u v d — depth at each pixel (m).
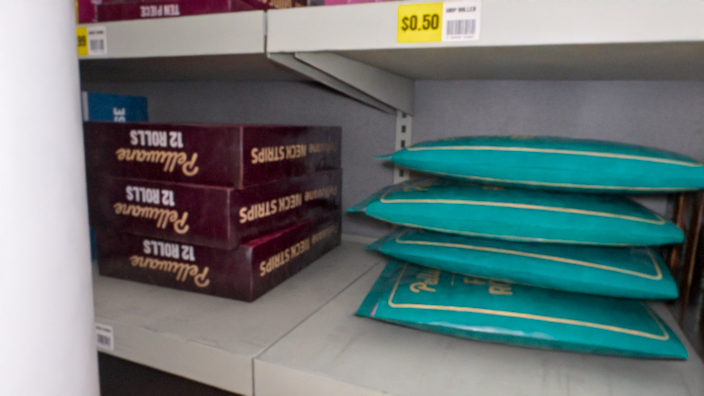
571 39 0.306
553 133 0.702
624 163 0.393
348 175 0.844
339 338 0.471
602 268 0.430
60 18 0.236
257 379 0.426
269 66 0.632
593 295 0.473
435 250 0.492
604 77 0.622
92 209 0.610
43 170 0.220
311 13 0.376
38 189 0.216
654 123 0.649
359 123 0.822
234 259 0.551
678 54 0.418
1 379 0.199
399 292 0.490
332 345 0.456
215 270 0.563
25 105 0.206
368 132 0.817
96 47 0.472
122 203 0.586
